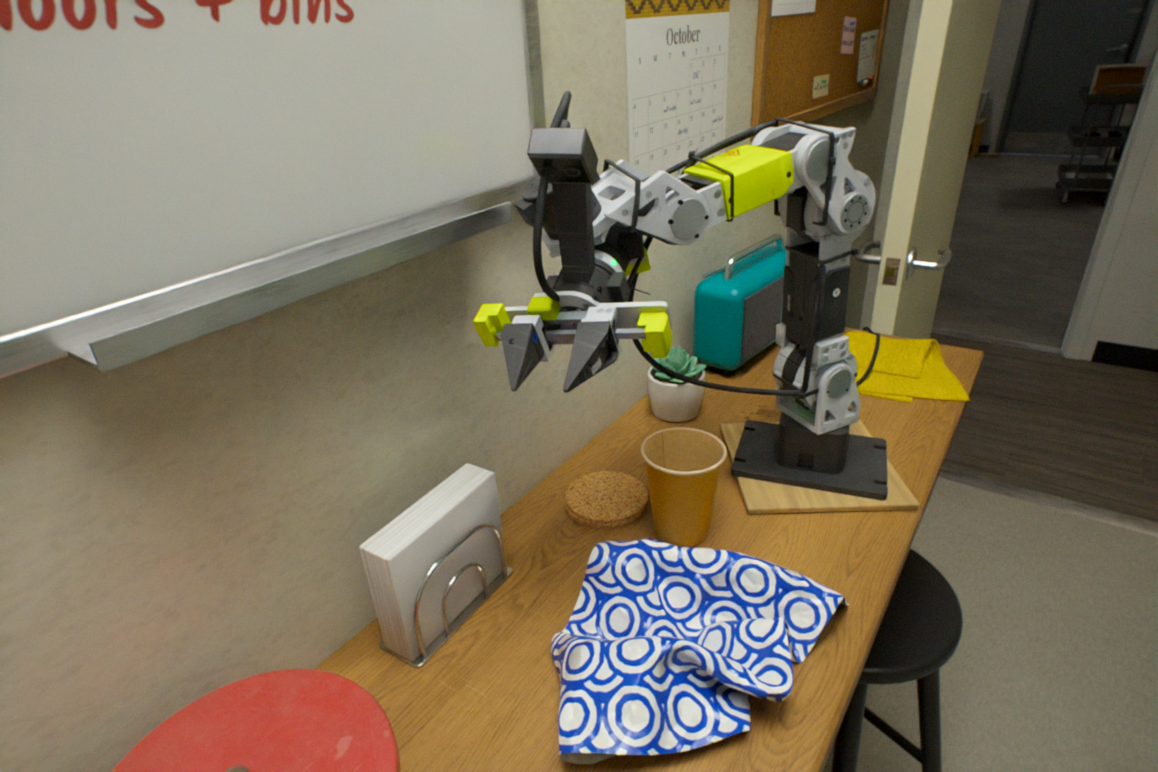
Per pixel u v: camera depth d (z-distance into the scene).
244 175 0.466
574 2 0.723
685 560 0.652
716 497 0.826
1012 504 2.216
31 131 0.367
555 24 0.707
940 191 1.547
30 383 0.404
